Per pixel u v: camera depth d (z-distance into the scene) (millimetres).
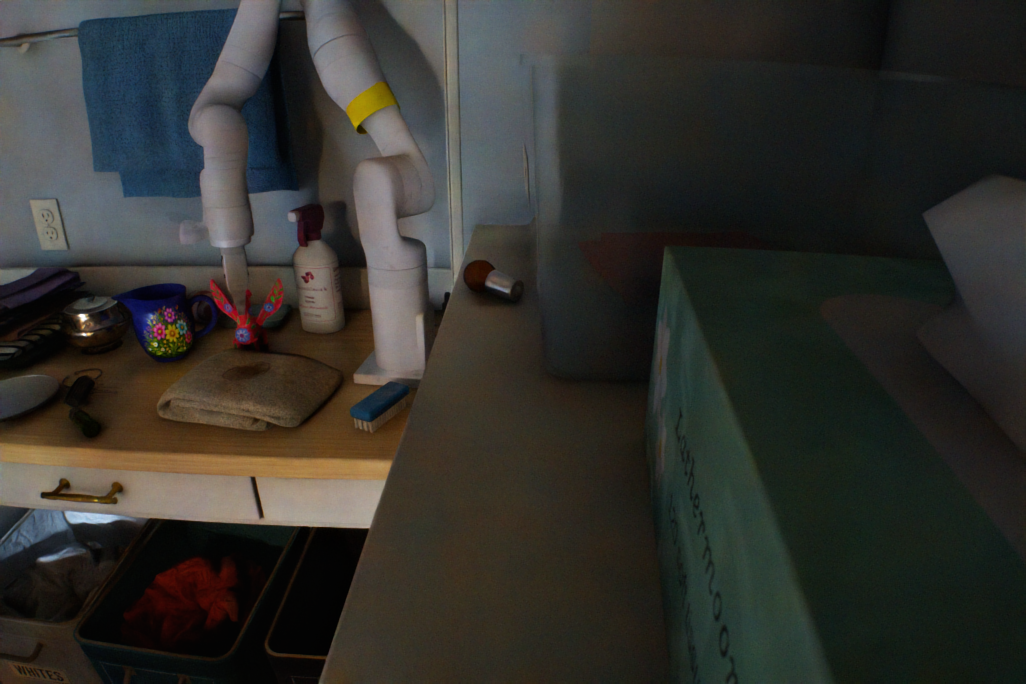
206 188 893
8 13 1037
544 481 227
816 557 77
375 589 178
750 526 93
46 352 1025
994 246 107
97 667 1006
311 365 935
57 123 1132
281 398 839
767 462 97
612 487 224
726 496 110
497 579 183
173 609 1135
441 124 1139
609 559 191
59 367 992
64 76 1094
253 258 1252
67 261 1255
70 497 802
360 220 889
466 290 424
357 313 1237
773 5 525
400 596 176
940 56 454
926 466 95
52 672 1065
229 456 775
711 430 126
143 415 858
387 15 1059
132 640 1058
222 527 1379
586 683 150
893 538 80
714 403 124
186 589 1172
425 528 203
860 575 74
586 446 249
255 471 781
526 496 219
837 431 105
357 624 166
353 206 1205
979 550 77
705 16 530
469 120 571
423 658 156
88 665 1055
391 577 183
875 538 80
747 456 99
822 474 94
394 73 1101
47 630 1005
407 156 877
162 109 1024
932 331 138
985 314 113
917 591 71
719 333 145
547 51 545
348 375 986
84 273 1227
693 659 125
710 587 116
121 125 1031
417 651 158
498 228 592
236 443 800
